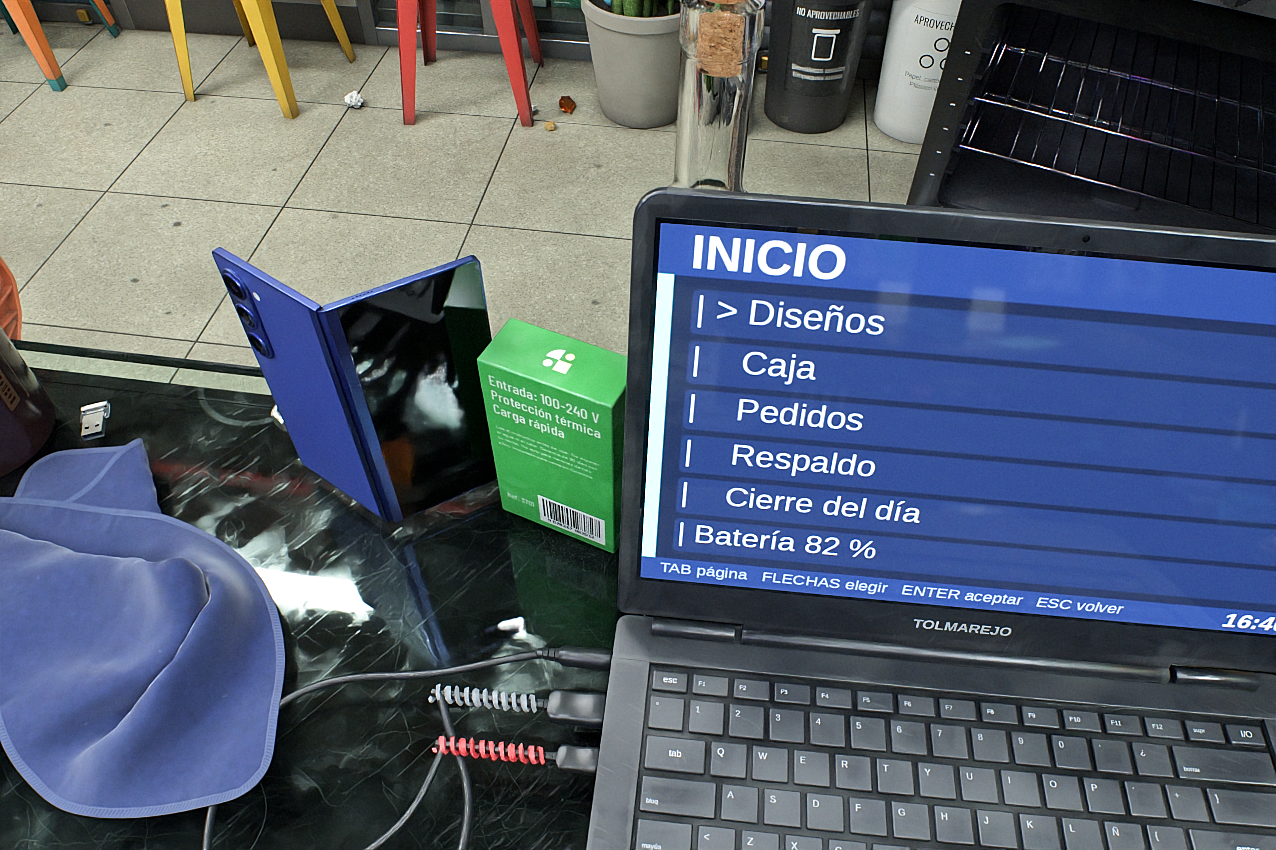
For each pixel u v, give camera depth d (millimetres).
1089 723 415
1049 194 1822
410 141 2535
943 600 416
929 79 2396
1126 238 320
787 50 2418
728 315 351
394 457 468
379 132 2564
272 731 421
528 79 2761
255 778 407
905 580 412
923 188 1784
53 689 423
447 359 440
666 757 404
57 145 2518
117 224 2284
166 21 2924
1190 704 420
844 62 2420
